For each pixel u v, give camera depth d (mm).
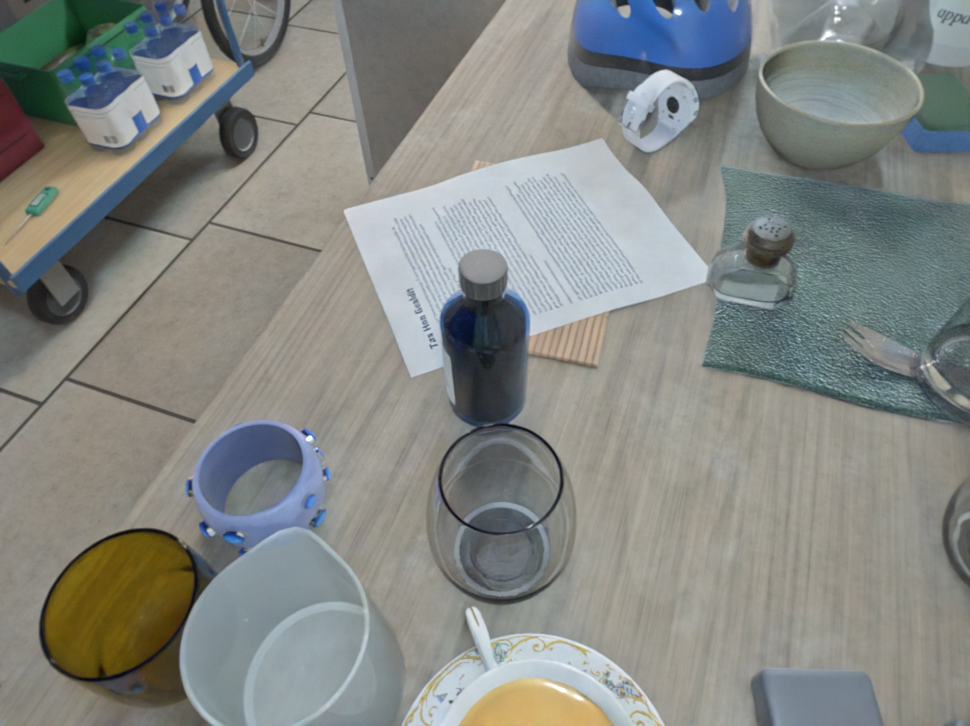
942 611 405
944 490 453
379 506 453
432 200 644
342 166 2180
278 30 2603
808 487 456
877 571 420
